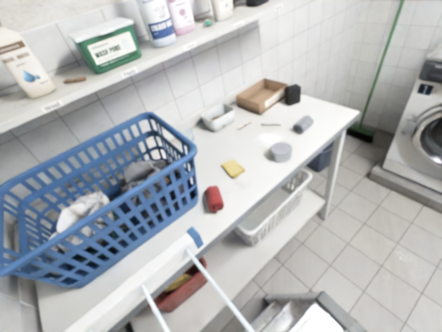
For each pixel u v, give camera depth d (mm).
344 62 2071
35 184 924
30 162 881
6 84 746
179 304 1229
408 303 1254
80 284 692
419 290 1287
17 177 757
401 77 1901
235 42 1237
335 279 1400
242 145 1069
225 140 1120
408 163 1595
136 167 803
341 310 660
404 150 1568
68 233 551
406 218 1590
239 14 986
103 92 936
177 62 1079
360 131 2155
